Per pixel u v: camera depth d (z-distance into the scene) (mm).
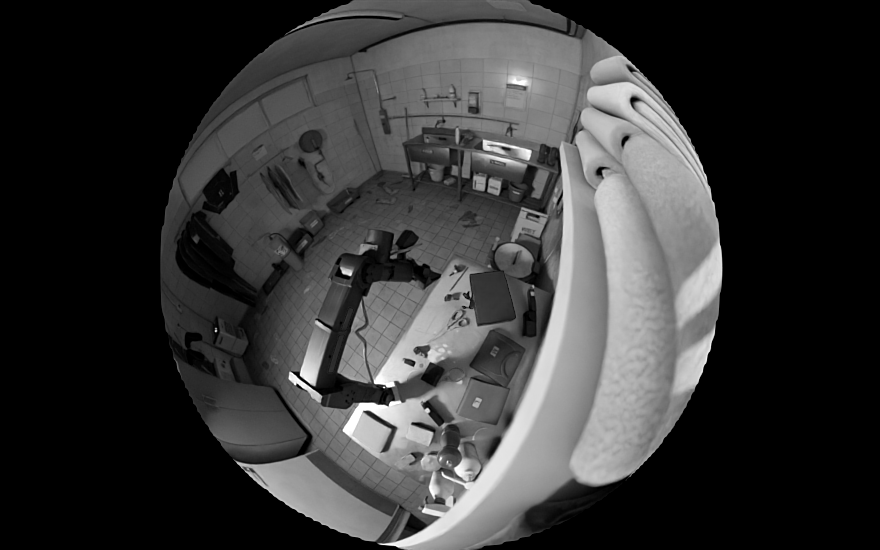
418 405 524
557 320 93
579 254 106
